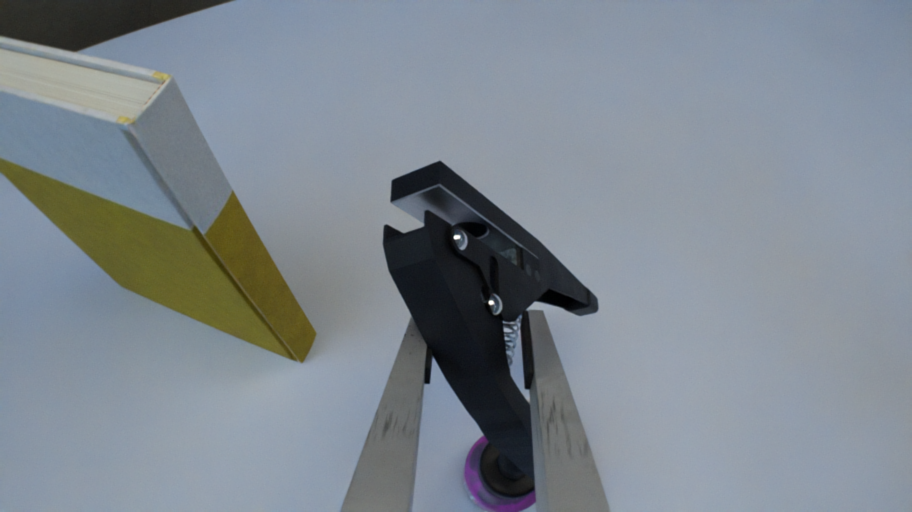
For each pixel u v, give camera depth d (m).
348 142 0.462
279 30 0.541
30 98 0.161
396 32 0.538
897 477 0.317
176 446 0.330
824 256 0.412
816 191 0.447
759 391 0.355
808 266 0.407
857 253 0.414
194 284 0.286
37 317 0.372
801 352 0.369
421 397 0.169
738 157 0.464
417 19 0.549
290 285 0.392
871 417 0.341
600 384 0.359
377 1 0.566
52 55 0.174
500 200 0.433
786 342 0.373
